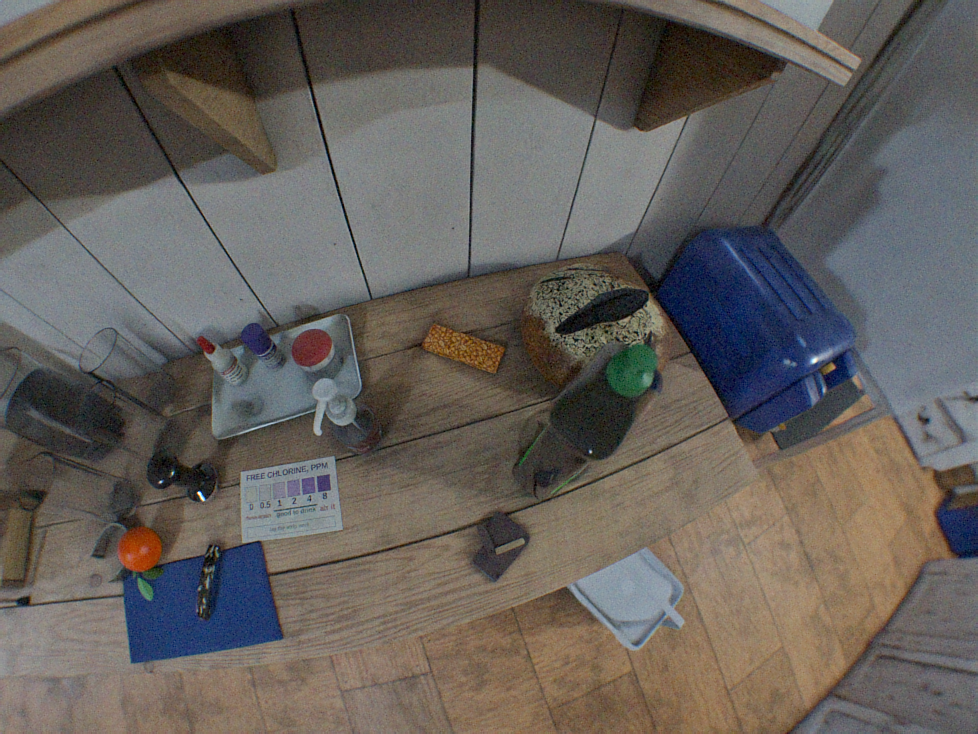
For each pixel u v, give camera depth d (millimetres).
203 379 470
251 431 428
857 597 904
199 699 709
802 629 873
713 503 409
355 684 822
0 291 233
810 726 641
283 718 730
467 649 907
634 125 395
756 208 644
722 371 577
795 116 416
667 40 280
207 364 484
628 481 426
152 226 297
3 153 148
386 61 262
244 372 461
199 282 394
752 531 1092
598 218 557
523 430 458
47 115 151
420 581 358
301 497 396
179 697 696
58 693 581
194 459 405
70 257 263
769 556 1037
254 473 405
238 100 205
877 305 585
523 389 488
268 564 350
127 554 279
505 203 477
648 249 679
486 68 295
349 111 295
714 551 1062
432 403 471
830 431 799
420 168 387
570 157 431
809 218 711
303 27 207
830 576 967
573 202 511
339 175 357
